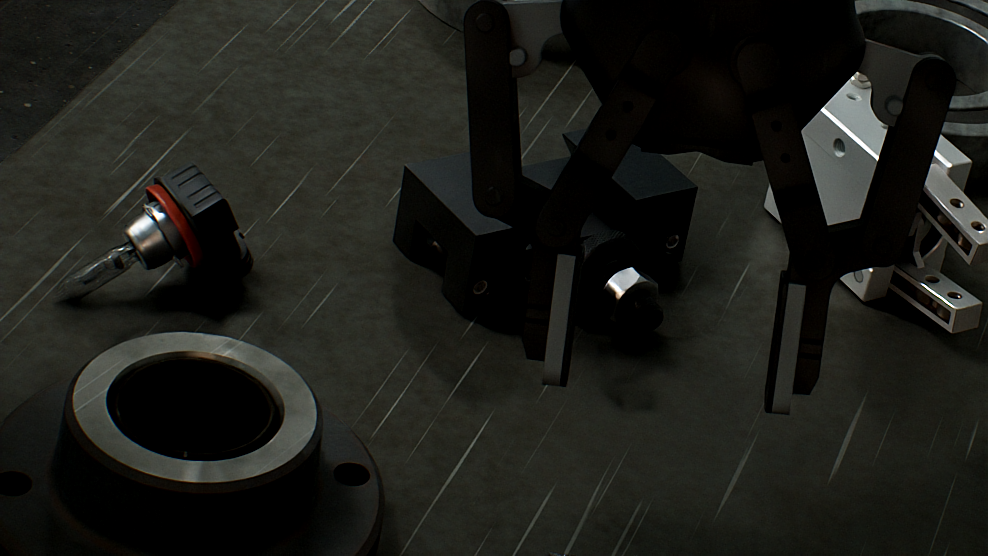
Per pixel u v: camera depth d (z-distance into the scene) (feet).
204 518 2.344
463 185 2.878
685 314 2.940
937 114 2.418
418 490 2.590
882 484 2.754
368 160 3.069
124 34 8.647
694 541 2.613
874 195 2.434
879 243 2.425
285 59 3.220
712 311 2.956
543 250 2.445
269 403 2.446
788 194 2.410
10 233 2.805
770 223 3.136
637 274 2.838
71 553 2.347
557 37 3.349
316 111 3.135
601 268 2.859
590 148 2.402
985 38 3.486
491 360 2.793
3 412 2.559
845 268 2.449
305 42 3.263
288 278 2.841
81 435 2.356
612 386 2.799
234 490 2.341
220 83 3.143
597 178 2.417
